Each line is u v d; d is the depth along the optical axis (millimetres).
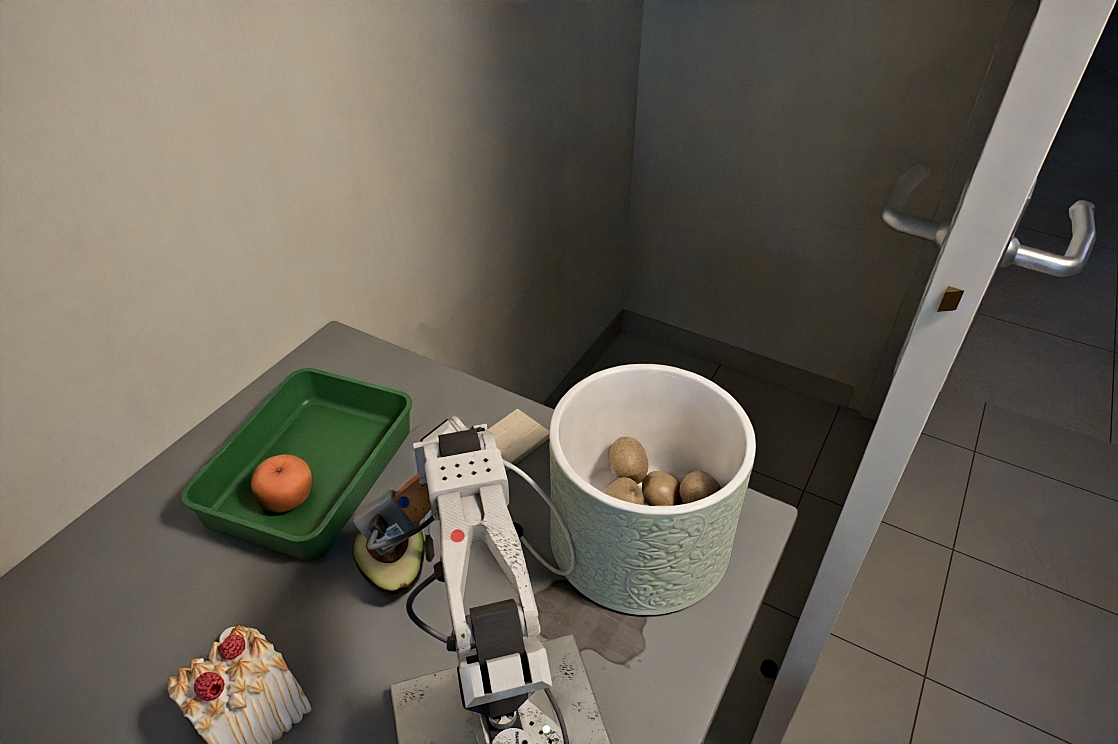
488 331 1529
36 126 669
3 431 733
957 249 610
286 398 927
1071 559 1656
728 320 2033
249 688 626
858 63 1508
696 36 1637
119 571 782
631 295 2152
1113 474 1836
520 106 1354
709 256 1946
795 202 1744
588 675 702
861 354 1890
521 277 1577
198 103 799
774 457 1873
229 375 963
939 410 1997
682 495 774
